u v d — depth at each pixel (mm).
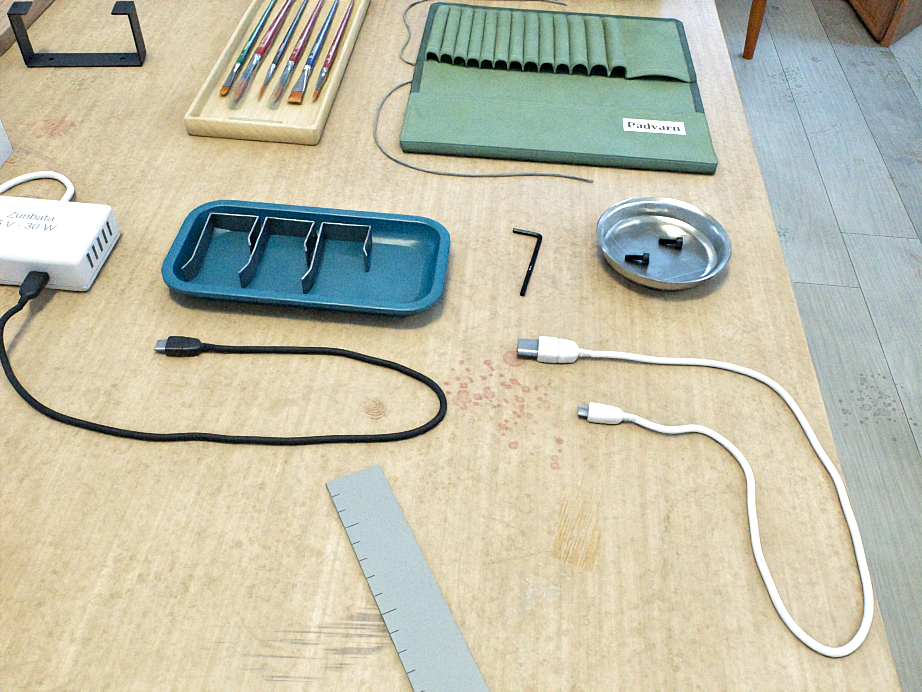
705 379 497
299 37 750
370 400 478
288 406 473
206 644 378
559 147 648
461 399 481
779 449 463
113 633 380
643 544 420
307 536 417
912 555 1263
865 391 1486
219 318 519
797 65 2296
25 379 481
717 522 430
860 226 1812
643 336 520
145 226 578
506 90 716
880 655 384
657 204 588
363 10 791
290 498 432
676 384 494
